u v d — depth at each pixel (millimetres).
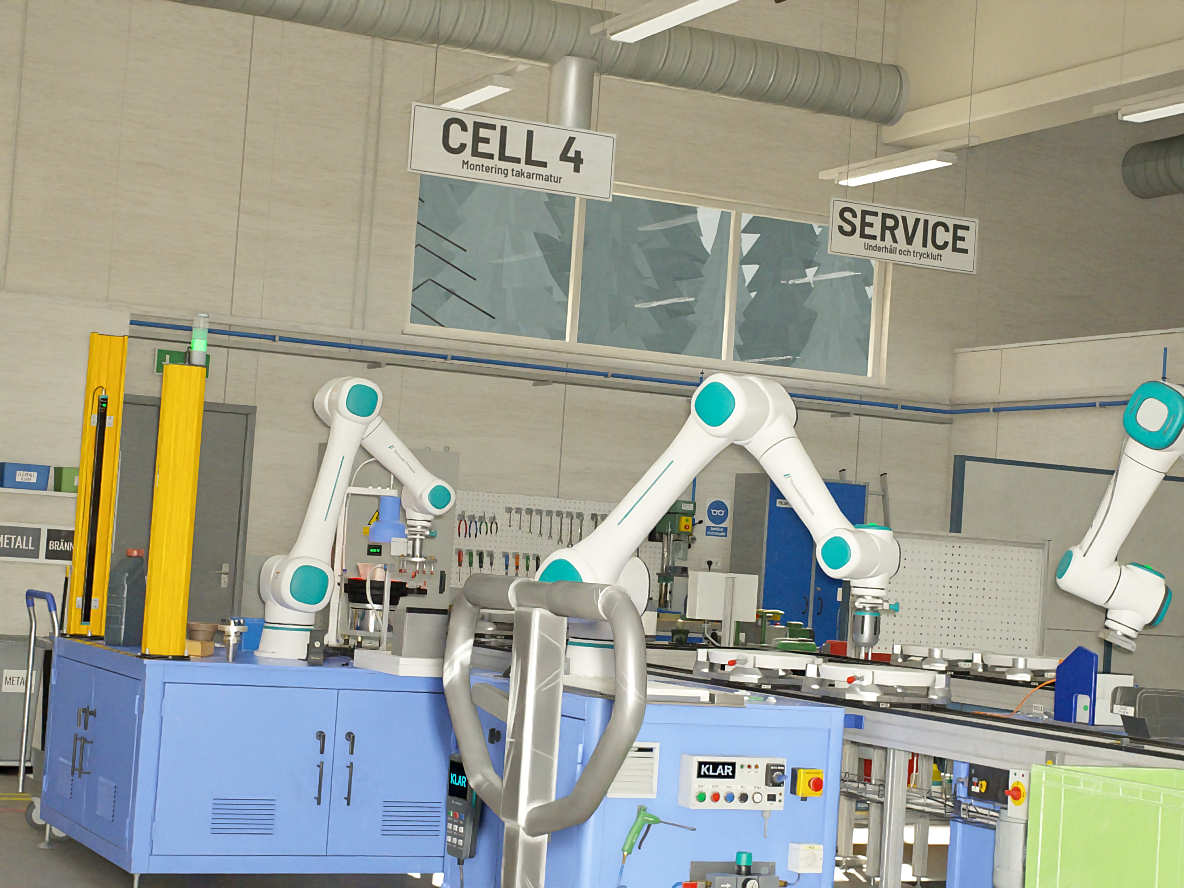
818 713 6001
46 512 11602
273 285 14458
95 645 8156
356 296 14708
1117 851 3454
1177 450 6164
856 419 16409
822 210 16310
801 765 5991
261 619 8603
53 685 8650
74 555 8612
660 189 15750
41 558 11554
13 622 11517
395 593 8688
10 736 11104
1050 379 15723
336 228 14654
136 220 14068
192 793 7529
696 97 15863
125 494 13963
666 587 15349
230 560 14254
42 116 13820
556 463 15328
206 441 14198
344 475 8187
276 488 14443
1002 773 5517
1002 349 16257
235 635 7674
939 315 16749
